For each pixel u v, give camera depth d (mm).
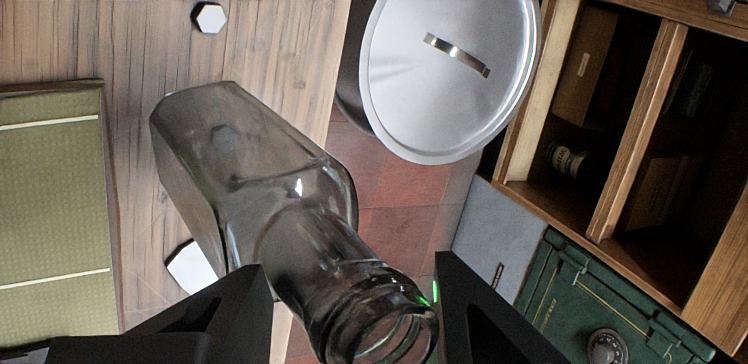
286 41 214
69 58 185
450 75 1017
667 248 1280
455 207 1590
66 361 100
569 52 1320
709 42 1049
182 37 197
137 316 255
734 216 884
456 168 1511
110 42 188
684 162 1206
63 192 202
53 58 182
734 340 905
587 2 1255
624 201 1209
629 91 1400
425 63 985
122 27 186
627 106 1412
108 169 207
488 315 119
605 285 1196
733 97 1204
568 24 1269
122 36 188
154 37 193
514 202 1425
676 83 1060
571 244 1270
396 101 1013
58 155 194
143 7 186
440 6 935
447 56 991
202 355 96
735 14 834
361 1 1131
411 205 1515
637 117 1066
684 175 1241
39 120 184
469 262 1605
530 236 1389
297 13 210
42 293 220
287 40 214
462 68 1019
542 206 1354
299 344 1622
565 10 1241
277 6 205
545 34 1235
